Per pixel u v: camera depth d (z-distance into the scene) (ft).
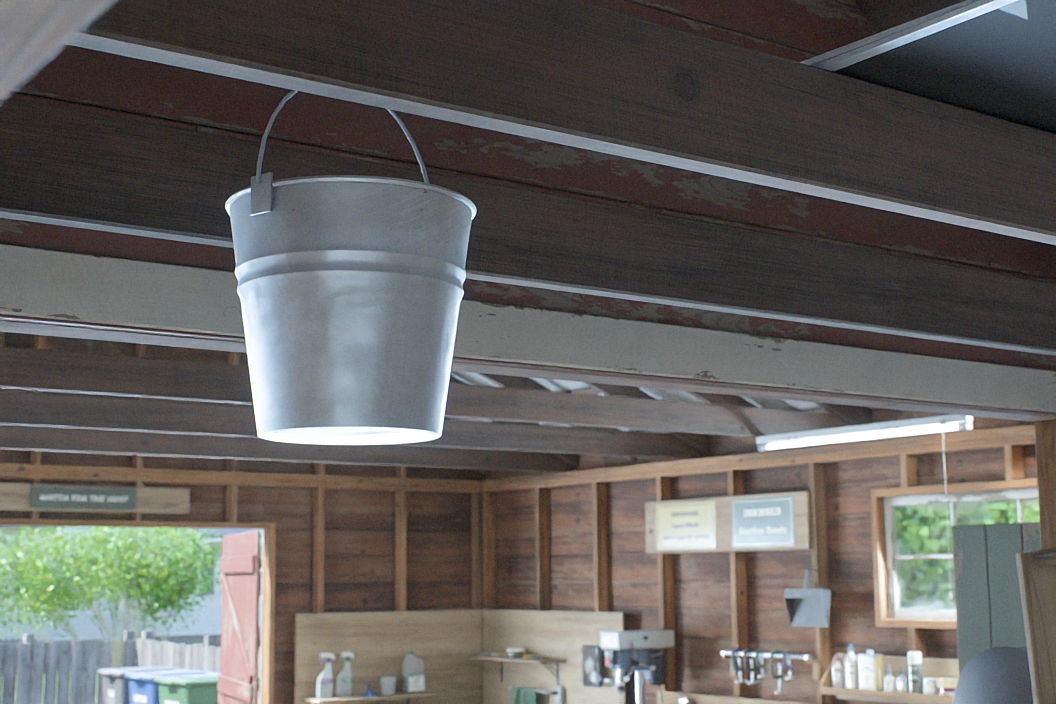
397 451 28.631
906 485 23.582
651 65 4.880
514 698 31.186
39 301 6.367
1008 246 10.593
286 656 30.387
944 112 5.773
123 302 6.590
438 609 32.665
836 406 24.181
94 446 25.128
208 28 3.944
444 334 5.216
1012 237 10.635
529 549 32.244
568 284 7.132
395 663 31.482
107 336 6.827
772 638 26.111
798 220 9.329
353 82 4.191
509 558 32.826
